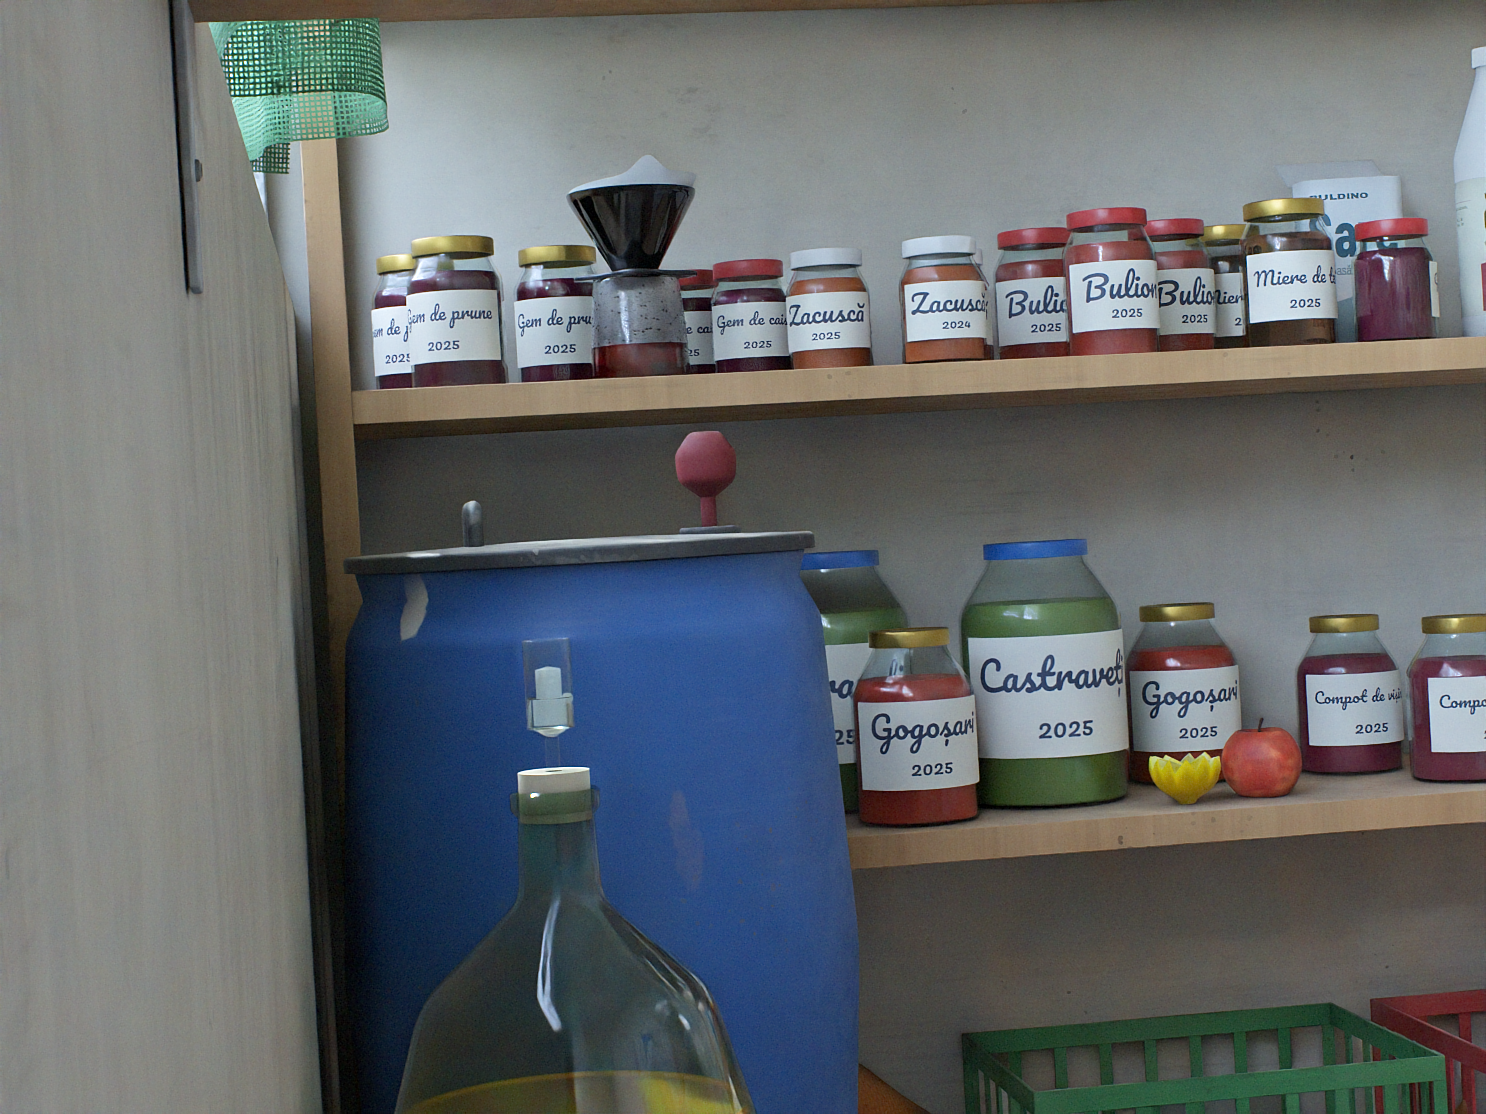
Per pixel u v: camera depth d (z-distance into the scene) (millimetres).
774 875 1857
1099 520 2635
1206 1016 2607
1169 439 2645
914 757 2269
